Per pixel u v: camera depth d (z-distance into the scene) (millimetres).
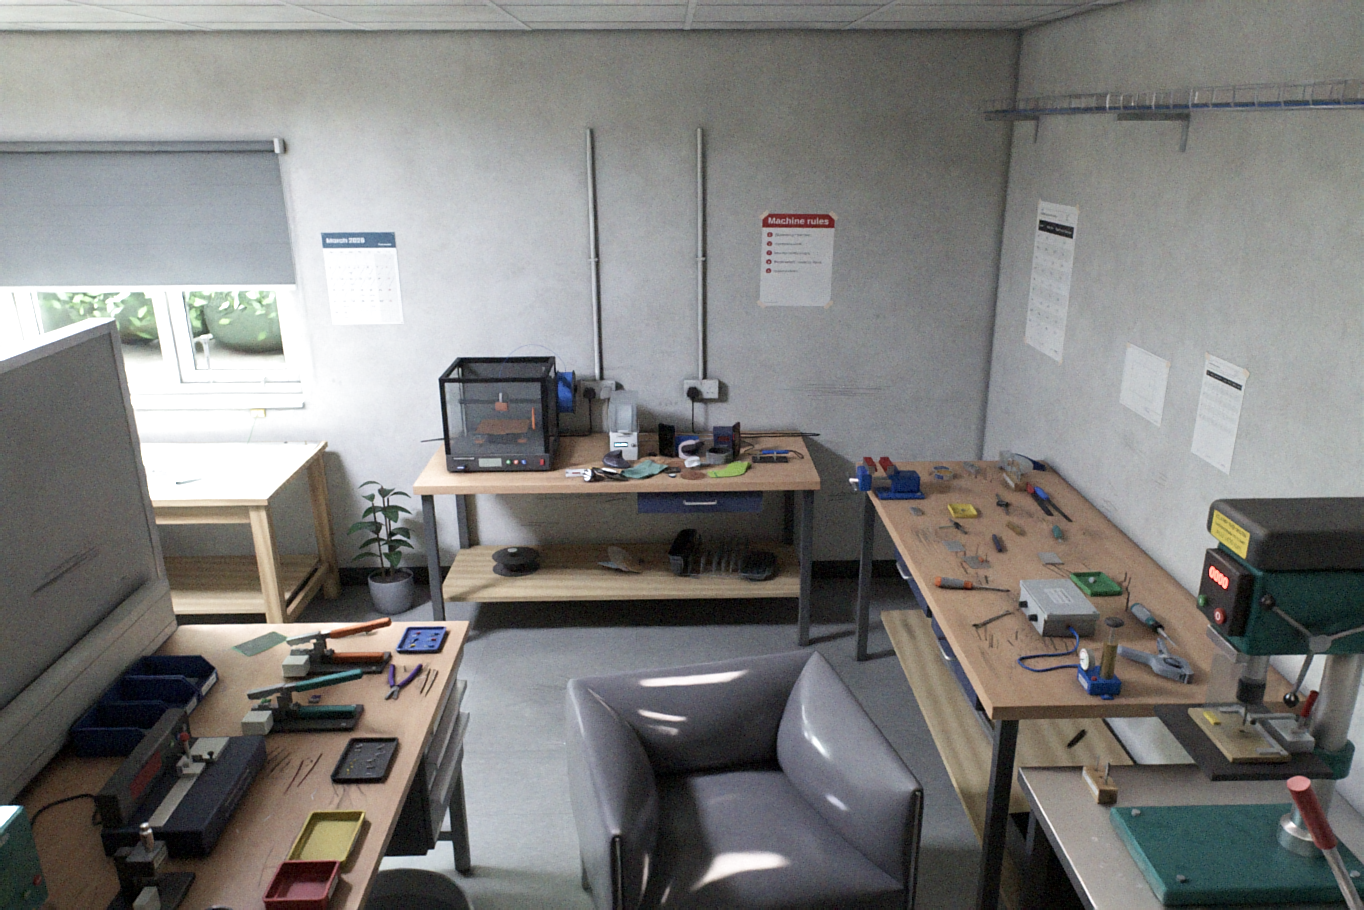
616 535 4991
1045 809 2251
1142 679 2491
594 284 4559
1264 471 2576
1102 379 3530
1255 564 1779
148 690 2472
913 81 4333
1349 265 2243
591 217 4461
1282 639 1836
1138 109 2812
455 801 3019
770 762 2890
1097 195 3548
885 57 4298
